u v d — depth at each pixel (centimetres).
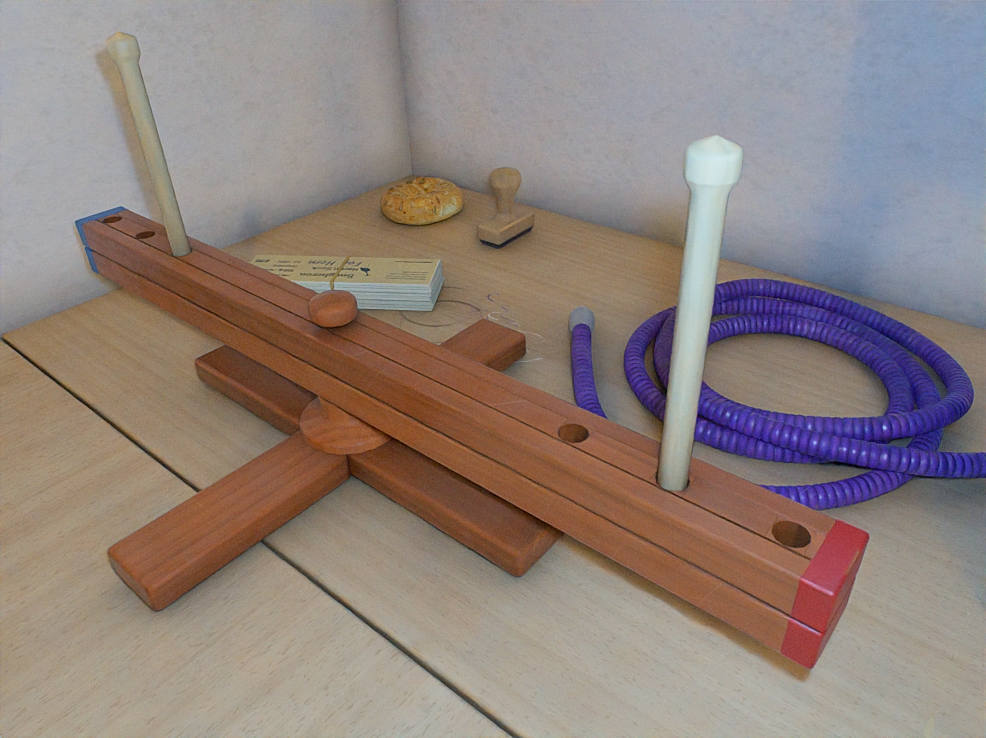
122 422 51.3
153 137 47.1
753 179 66.3
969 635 35.1
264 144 77.2
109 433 50.3
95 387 55.0
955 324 58.6
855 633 35.4
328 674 34.5
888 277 62.5
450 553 40.4
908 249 60.5
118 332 61.8
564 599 37.6
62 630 37.0
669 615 36.6
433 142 90.0
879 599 37.0
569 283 66.5
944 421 44.6
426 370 38.3
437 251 73.1
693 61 65.1
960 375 49.3
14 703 33.8
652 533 30.4
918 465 41.5
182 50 67.6
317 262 66.2
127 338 60.9
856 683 33.2
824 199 63.1
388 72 86.6
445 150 89.3
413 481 41.8
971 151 54.7
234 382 50.8
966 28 51.7
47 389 55.0
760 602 28.3
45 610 38.1
